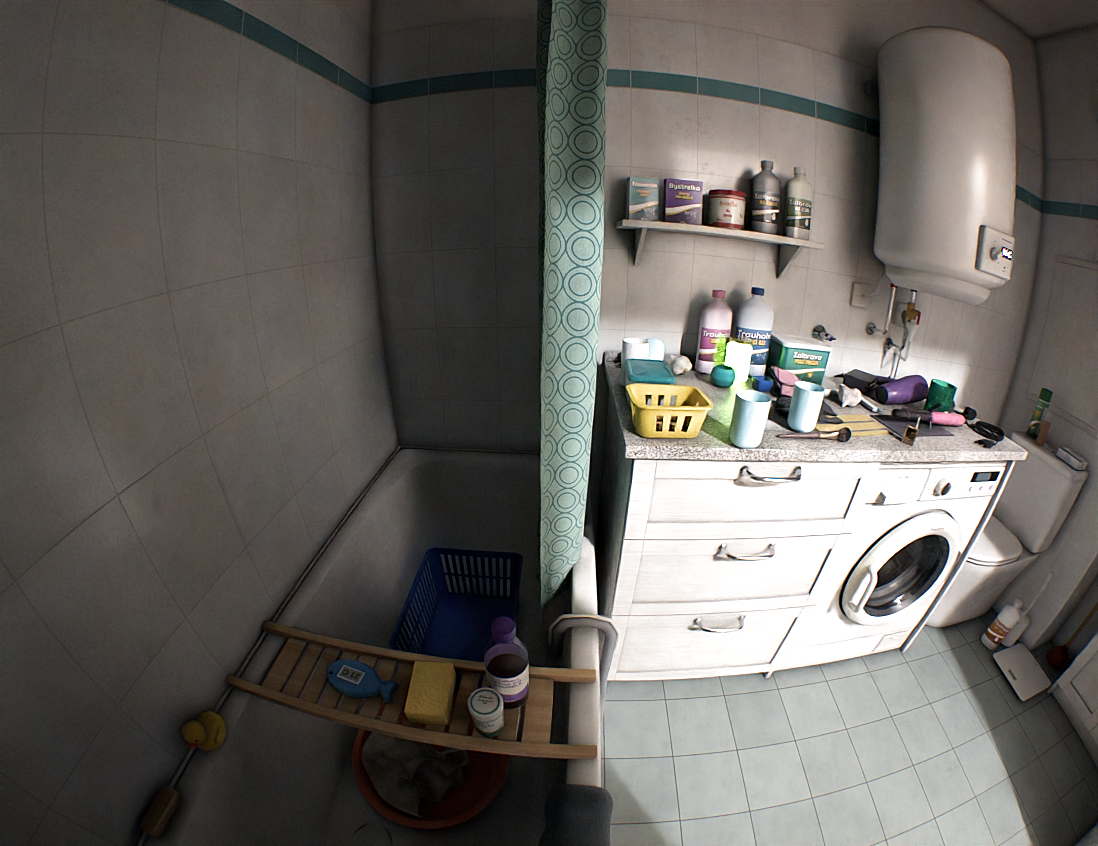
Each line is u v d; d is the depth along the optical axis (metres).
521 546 1.471
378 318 1.280
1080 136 0.473
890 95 0.675
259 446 0.743
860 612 0.941
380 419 1.340
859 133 0.897
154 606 0.446
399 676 0.651
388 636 1.137
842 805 0.669
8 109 0.134
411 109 1.014
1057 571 0.795
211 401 0.604
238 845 0.385
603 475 1.435
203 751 0.440
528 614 1.286
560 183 0.609
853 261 1.080
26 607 0.230
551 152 0.573
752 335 1.112
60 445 0.311
